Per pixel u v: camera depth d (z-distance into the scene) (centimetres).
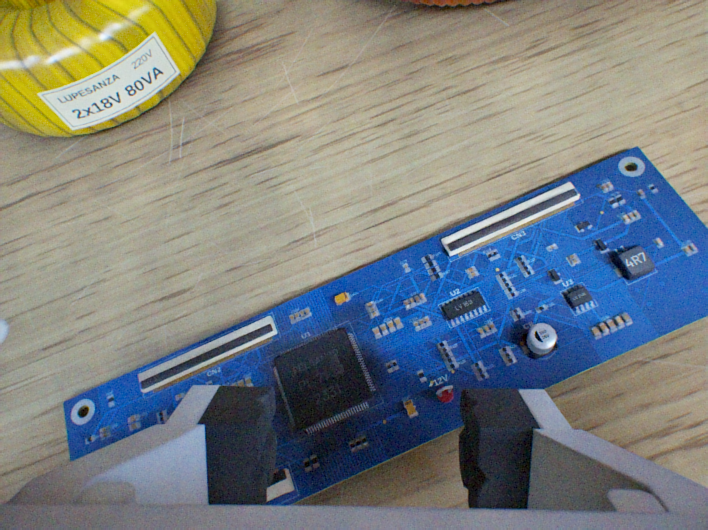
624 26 17.9
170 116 19.7
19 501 6.8
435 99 18.0
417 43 19.2
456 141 17.1
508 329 13.9
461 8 19.5
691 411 12.8
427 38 19.2
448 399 13.3
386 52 19.3
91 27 16.6
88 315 16.7
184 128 19.3
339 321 14.8
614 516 5.5
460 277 14.8
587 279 14.2
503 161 16.5
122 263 17.3
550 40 18.2
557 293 14.1
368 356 14.3
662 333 13.3
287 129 18.5
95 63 17.0
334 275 15.8
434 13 19.7
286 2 21.3
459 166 16.7
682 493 7.0
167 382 14.9
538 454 8.7
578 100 17.0
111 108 18.2
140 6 17.0
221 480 9.1
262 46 20.4
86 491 6.9
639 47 17.5
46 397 15.7
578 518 5.4
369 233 16.2
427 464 13.2
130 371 15.6
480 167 16.6
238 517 5.4
